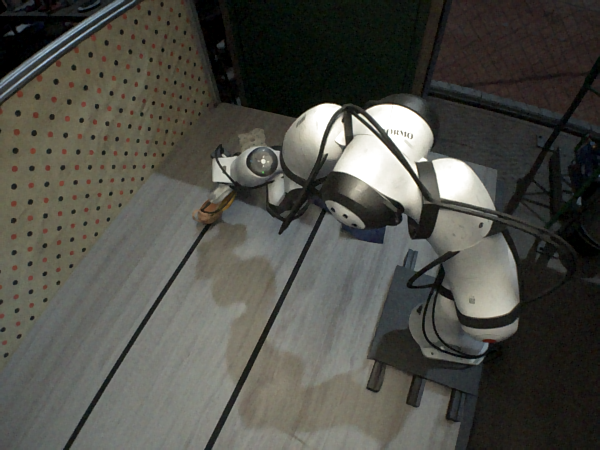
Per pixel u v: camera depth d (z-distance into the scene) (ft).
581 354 4.828
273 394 2.719
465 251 1.474
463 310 1.762
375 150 1.381
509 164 7.284
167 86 4.023
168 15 3.617
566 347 4.927
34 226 2.910
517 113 8.016
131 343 3.026
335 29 4.737
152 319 3.157
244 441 2.518
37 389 2.782
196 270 3.441
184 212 3.887
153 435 2.560
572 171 6.567
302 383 2.758
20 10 9.347
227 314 3.151
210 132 4.682
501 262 1.573
